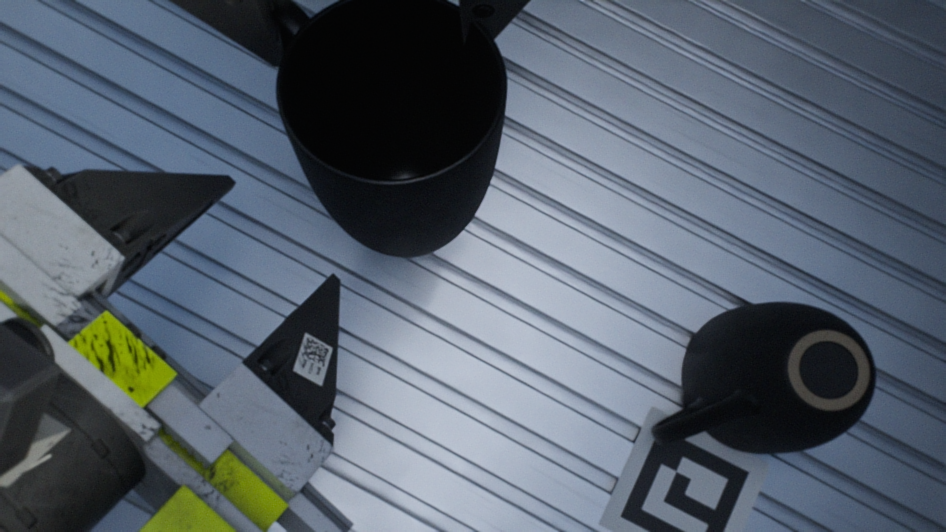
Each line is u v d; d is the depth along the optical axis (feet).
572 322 1.912
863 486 1.895
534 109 1.973
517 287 1.917
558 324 1.924
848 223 1.967
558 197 1.948
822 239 2.000
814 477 1.891
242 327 1.881
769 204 2.007
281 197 1.922
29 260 1.004
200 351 1.870
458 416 1.874
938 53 2.036
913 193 1.982
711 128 1.984
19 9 1.954
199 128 1.936
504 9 1.213
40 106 1.929
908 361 1.931
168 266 1.892
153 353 0.991
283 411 1.066
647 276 1.932
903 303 1.947
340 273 1.945
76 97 1.933
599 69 1.992
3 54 1.939
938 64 2.067
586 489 1.865
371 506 1.842
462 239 1.926
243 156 1.954
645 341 1.913
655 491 1.870
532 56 1.990
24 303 0.996
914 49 2.060
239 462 1.053
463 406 1.916
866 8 2.036
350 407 1.906
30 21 1.951
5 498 0.901
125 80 1.943
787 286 1.942
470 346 1.935
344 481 1.846
